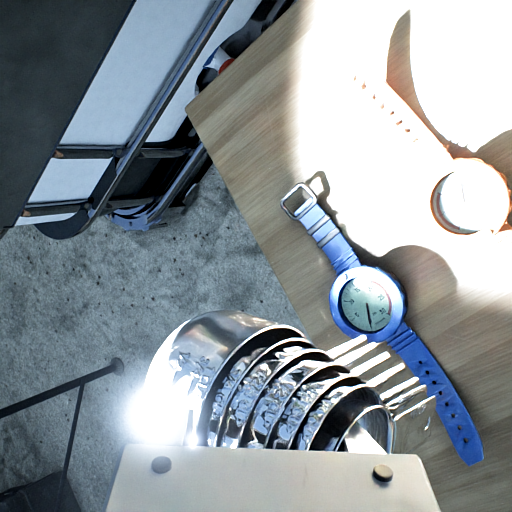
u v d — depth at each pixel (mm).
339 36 481
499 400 452
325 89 493
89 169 1164
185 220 1534
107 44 892
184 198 1504
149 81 1081
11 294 1962
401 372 310
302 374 249
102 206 1236
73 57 864
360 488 176
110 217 1512
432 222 437
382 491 175
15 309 1961
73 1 789
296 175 518
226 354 260
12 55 790
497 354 449
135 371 1704
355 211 494
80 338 1810
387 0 456
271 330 286
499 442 457
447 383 466
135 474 177
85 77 914
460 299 458
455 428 458
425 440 294
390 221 479
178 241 1555
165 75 1099
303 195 517
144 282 1639
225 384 253
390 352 494
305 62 499
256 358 256
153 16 963
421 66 450
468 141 439
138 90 1080
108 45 895
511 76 418
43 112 908
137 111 1125
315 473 181
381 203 481
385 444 265
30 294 1909
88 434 1851
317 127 501
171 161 1374
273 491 173
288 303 1404
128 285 1673
